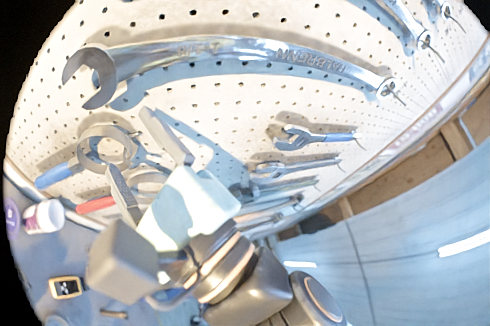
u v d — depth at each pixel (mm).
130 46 51
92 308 193
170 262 63
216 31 87
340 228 2951
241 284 84
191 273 80
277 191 442
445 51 89
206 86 137
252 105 181
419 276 1336
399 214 1730
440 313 822
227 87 147
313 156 364
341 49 126
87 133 88
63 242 181
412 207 1531
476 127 260
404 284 1566
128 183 196
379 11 71
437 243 1160
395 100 225
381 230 2040
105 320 221
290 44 97
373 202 996
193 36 69
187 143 204
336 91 189
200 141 210
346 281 2853
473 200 716
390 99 221
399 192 789
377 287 2068
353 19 88
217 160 267
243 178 364
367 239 2318
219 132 207
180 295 54
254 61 127
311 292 99
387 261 1920
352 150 395
